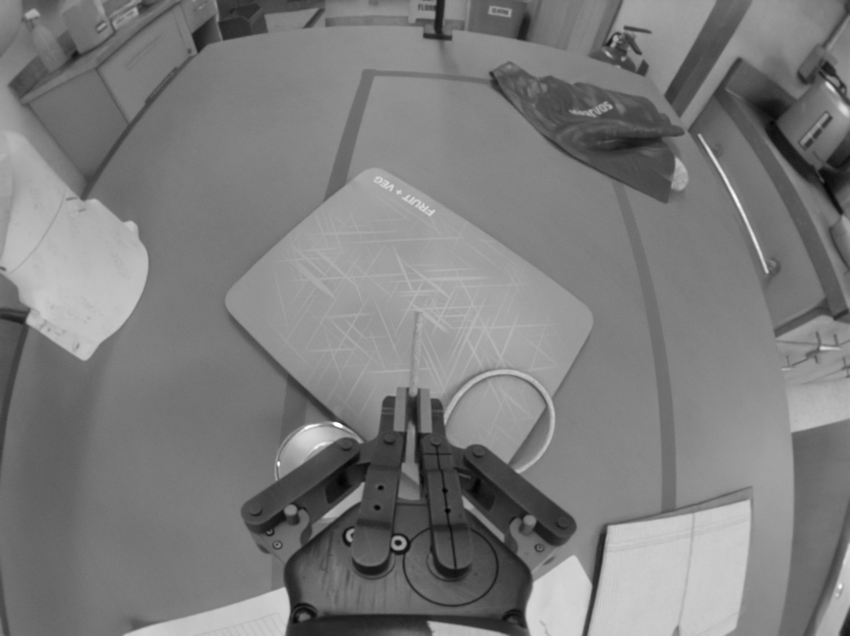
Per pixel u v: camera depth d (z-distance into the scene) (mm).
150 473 247
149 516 231
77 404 260
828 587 205
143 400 272
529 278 328
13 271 165
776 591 198
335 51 514
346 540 100
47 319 217
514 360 297
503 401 283
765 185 456
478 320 309
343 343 295
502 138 424
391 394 281
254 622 205
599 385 303
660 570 224
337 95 450
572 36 1080
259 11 1226
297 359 287
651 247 372
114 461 245
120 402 268
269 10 1827
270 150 398
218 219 353
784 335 458
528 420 277
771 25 307
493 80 488
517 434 273
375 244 334
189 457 257
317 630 59
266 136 410
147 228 347
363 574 89
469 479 141
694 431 286
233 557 228
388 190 361
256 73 484
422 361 292
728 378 310
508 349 300
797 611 240
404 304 311
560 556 242
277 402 283
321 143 404
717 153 584
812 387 1182
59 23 484
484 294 319
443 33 540
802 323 404
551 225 370
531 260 350
